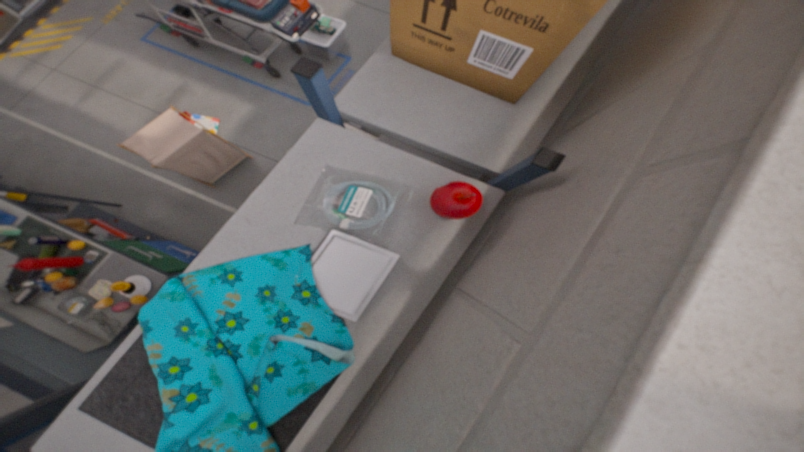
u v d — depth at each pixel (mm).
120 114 2445
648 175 191
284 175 405
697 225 135
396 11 352
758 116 146
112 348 1249
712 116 175
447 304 387
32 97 2483
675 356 106
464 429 187
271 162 2350
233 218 394
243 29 2601
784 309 109
